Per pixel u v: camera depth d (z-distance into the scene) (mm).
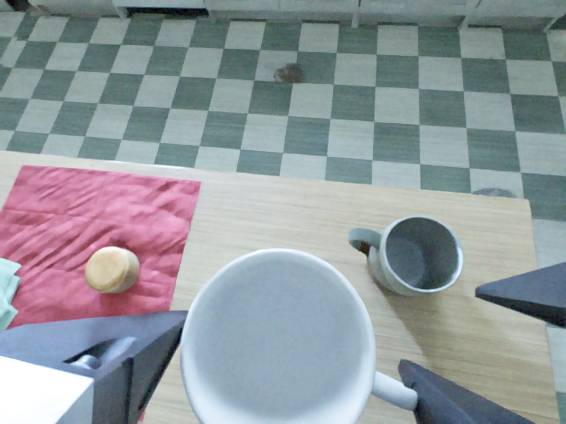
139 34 1788
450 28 1603
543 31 1535
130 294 375
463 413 77
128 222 407
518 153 1339
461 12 1481
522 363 316
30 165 452
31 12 1937
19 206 430
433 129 1414
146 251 392
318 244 377
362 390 93
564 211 1239
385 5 1500
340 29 1667
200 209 406
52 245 406
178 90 1622
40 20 1904
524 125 1381
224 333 133
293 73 1592
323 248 374
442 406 85
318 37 1661
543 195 1268
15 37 1872
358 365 101
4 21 1931
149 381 85
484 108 1428
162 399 334
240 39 1706
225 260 380
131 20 1833
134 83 1665
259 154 1450
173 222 402
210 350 117
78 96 1669
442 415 85
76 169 443
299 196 400
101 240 402
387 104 1481
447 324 335
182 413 328
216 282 105
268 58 1642
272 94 1560
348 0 1511
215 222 398
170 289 373
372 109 1479
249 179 414
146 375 79
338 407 99
